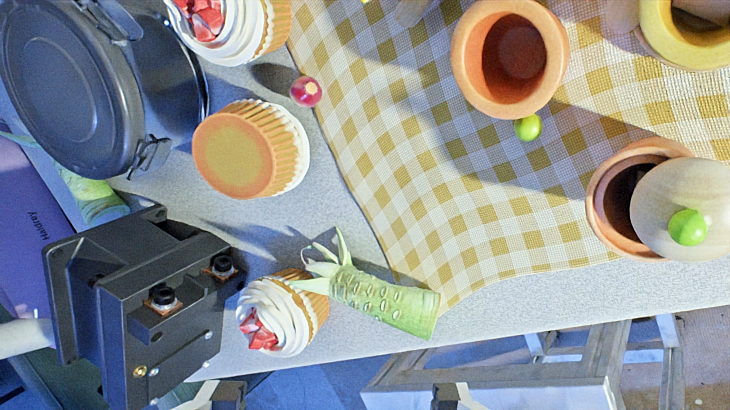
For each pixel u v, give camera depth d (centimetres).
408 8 25.5
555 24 21.0
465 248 32.4
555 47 21.2
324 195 35.3
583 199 27.9
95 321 38.2
